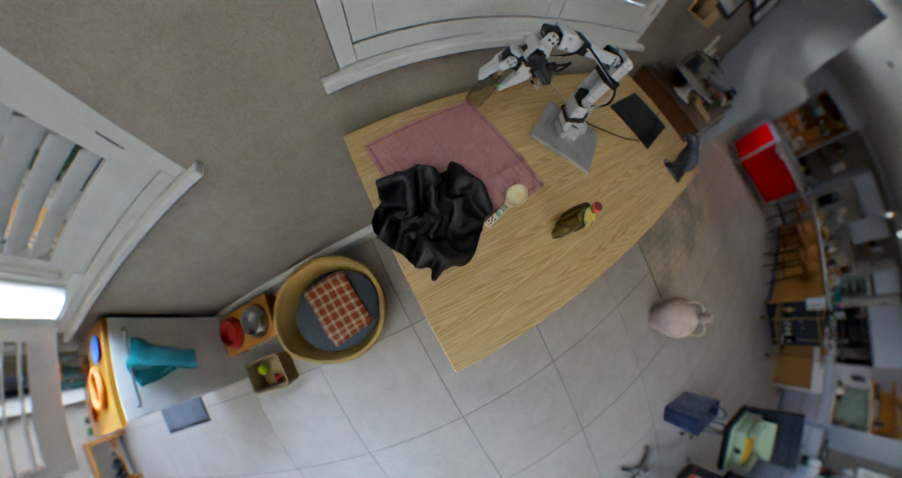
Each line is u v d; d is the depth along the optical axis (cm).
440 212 38.3
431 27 31.4
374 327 104.9
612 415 95.6
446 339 37.5
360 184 72.5
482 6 29.6
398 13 26.6
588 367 104.3
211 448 79.1
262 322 89.3
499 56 32.2
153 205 25.5
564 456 90.2
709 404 65.8
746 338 100.7
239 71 21.1
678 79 62.3
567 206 43.9
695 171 50.7
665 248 122.2
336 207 77.2
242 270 74.9
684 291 114.8
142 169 19.5
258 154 38.4
